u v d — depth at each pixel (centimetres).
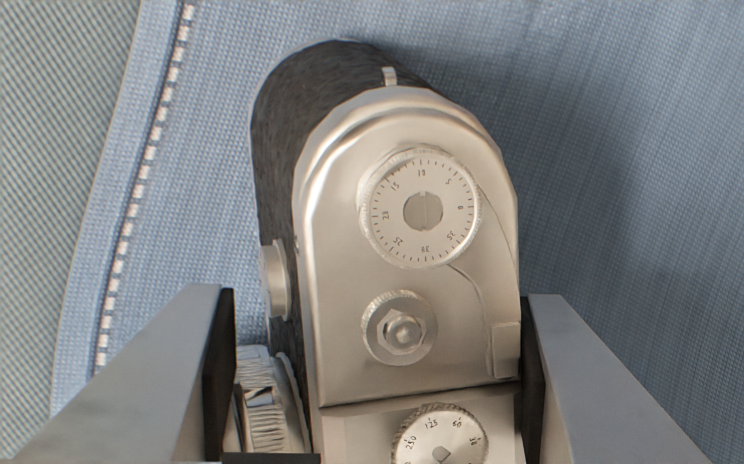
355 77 22.9
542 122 28.5
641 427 20.0
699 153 29.9
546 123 28.6
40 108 25.5
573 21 27.9
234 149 26.6
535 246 29.5
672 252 30.6
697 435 32.7
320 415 22.5
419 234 21.4
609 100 28.8
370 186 20.8
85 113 25.8
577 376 21.5
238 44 25.9
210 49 25.8
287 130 23.2
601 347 22.6
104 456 18.1
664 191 30.0
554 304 24.2
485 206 21.9
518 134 28.5
